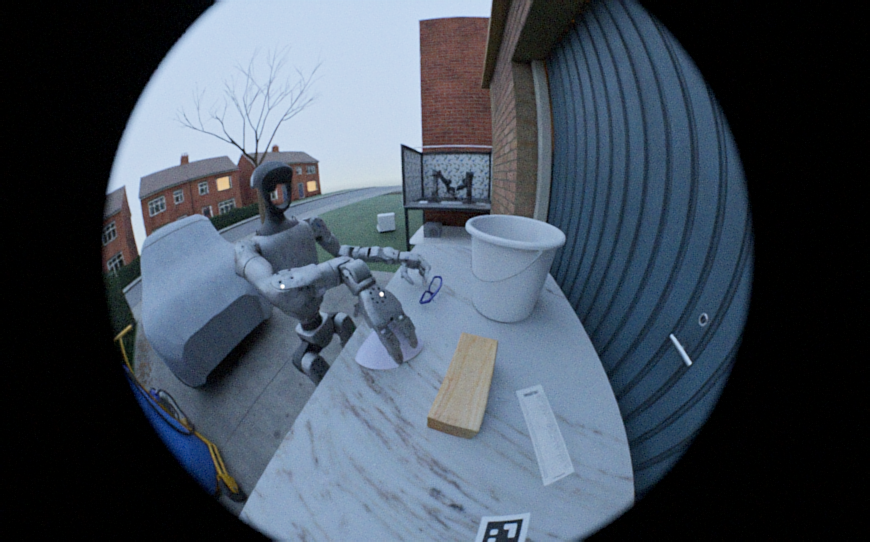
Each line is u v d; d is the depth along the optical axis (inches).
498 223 24.74
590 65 11.17
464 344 13.93
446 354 16.77
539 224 21.68
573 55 13.56
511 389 12.27
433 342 18.32
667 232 7.60
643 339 9.18
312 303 20.02
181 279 21.43
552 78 24.22
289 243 16.31
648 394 5.13
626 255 14.53
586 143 21.11
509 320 19.56
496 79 47.65
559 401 9.83
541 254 14.18
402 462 7.08
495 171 72.45
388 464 6.82
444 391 10.10
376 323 12.65
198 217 41.25
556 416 8.65
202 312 22.58
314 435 7.78
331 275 13.56
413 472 6.35
